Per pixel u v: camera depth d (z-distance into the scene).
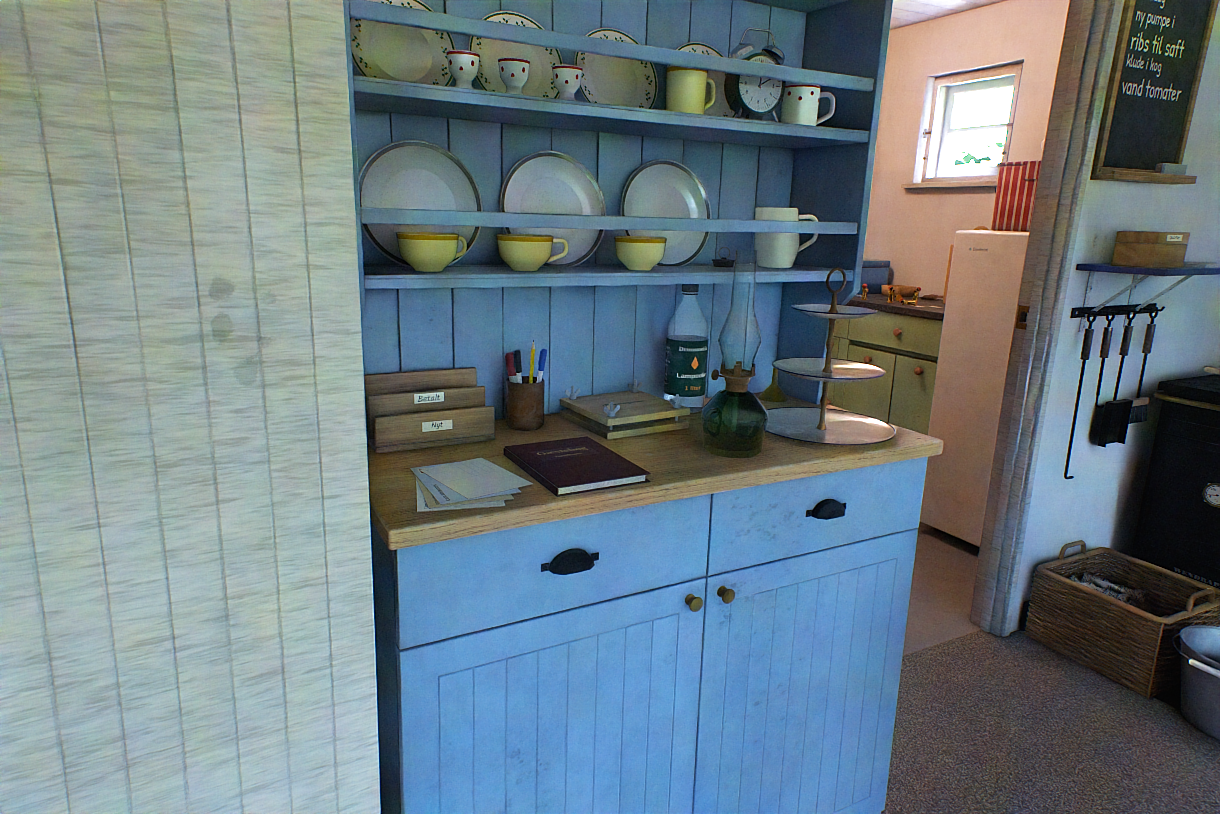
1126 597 2.367
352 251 0.807
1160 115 2.244
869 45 1.460
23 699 0.758
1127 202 2.278
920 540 3.182
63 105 0.672
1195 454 2.380
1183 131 2.306
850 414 1.548
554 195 1.403
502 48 1.304
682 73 1.311
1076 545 2.488
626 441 1.347
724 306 1.656
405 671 1.021
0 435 0.702
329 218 0.789
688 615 1.241
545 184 1.394
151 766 0.827
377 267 1.227
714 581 1.251
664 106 1.483
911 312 3.379
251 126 0.740
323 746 0.914
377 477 1.130
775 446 1.346
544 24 1.339
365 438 0.857
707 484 1.173
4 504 0.715
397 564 0.983
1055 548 2.513
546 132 1.382
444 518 0.988
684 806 1.332
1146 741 2.005
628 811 1.271
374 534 1.090
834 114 1.549
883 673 1.520
